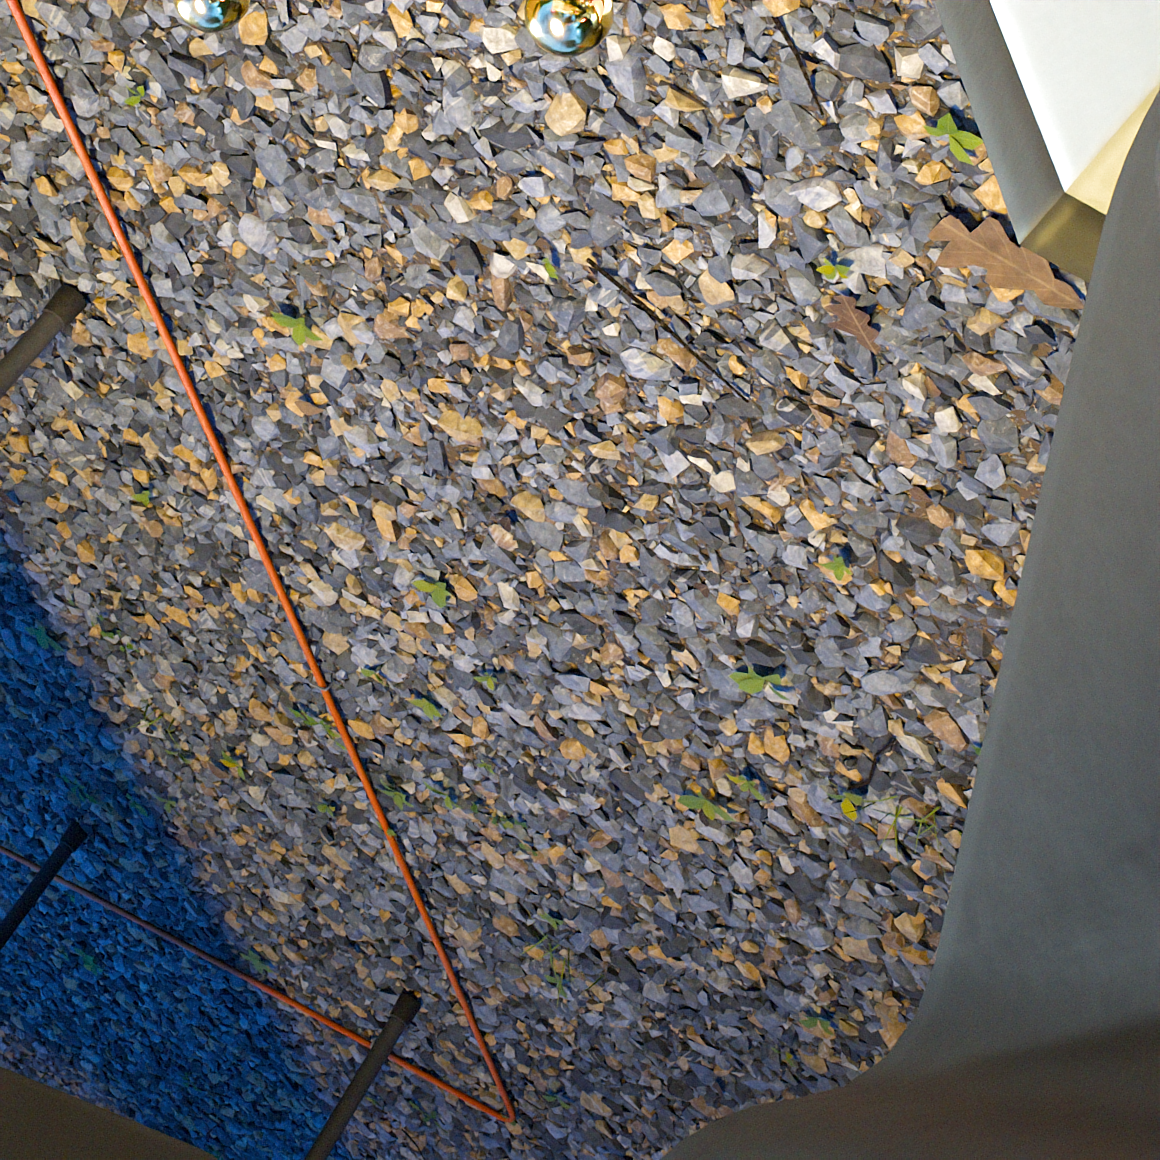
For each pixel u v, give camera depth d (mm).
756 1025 2746
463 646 2477
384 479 2325
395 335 2110
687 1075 2966
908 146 1565
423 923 3134
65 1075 4914
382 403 2209
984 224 1562
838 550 1958
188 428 2473
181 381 2412
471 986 3186
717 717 2285
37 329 2362
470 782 2721
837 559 1939
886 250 1663
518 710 2523
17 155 2265
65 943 4187
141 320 2378
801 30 1544
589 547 2194
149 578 2838
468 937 3066
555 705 2455
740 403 1887
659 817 2503
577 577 2234
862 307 1706
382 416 2220
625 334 1897
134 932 3907
